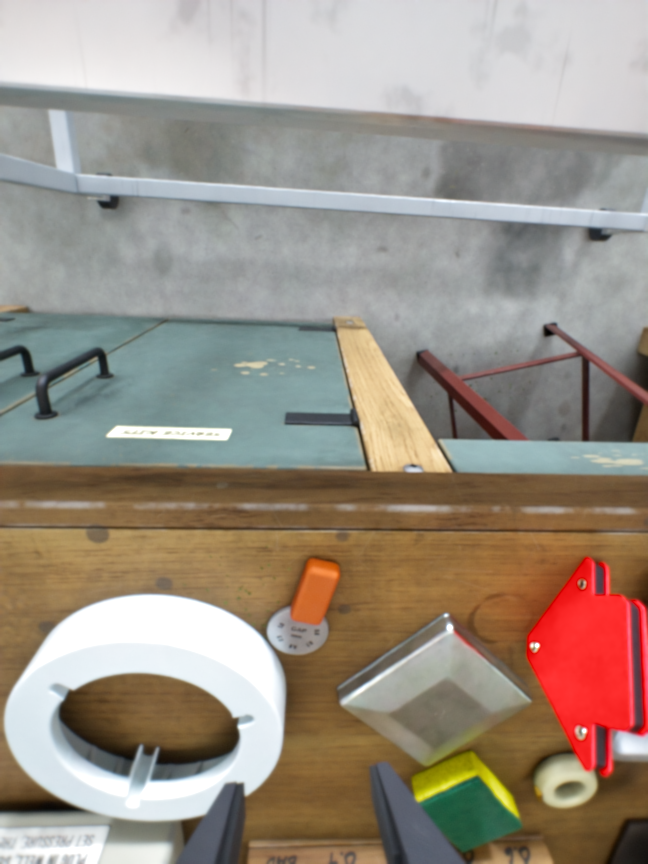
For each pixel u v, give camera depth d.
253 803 0.387
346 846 0.405
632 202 1.058
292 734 0.356
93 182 0.819
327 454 0.404
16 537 0.279
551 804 0.376
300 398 0.541
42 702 0.283
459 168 1.017
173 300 1.098
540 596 0.314
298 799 0.387
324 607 0.292
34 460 0.373
